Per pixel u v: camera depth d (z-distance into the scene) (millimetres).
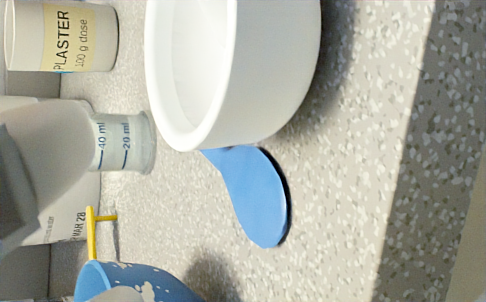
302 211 279
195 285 387
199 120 289
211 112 238
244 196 319
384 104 229
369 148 237
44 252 806
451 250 249
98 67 540
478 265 322
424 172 230
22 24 493
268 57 232
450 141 231
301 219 279
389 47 227
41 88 742
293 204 285
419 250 241
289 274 288
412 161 226
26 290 811
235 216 338
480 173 302
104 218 531
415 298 249
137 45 488
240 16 222
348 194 249
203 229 376
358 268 243
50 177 148
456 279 318
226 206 347
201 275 378
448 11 212
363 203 240
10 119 147
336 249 256
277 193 289
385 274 237
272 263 302
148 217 465
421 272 246
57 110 156
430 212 238
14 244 140
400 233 234
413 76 216
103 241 579
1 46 719
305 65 243
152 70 302
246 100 237
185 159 401
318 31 246
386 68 228
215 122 238
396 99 224
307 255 275
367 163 238
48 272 817
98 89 594
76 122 159
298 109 281
